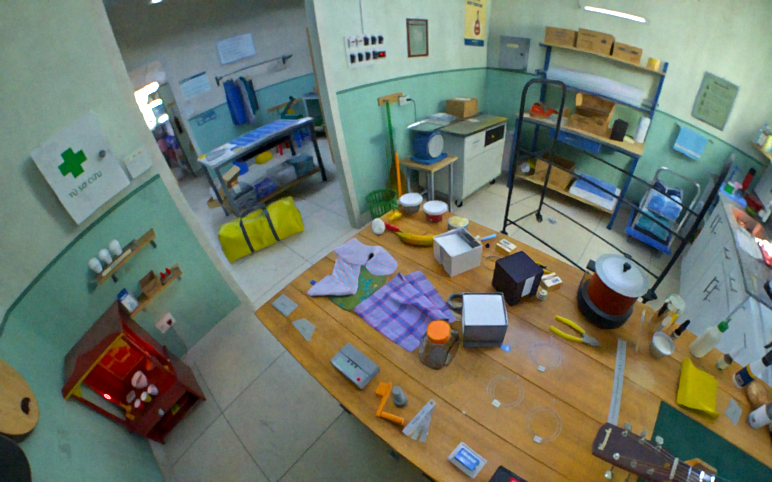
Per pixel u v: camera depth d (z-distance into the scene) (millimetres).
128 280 987
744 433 485
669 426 531
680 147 1845
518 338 702
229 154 1989
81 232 663
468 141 2053
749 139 1354
